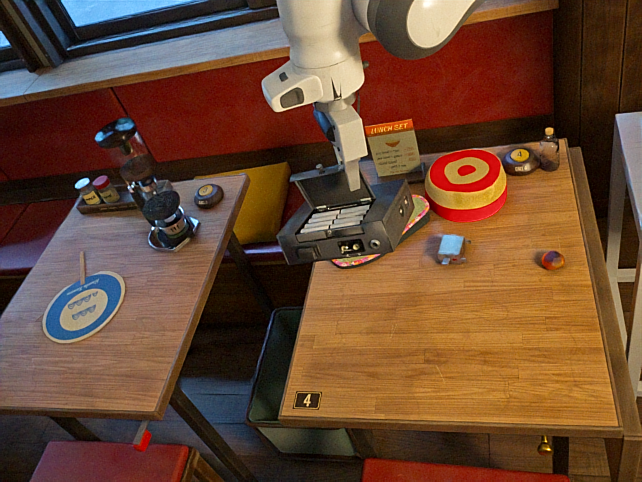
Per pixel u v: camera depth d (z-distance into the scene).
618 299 1.566
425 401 0.977
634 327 1.219
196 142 2.029
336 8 0.667
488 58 1.621
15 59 2.021
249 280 1.719
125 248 1.503
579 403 0.904
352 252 0.865
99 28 1.915
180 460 1.319
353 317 1.143
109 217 1.623
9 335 1.388
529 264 1.116
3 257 2.114
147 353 1.226
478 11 1.417
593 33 1.581
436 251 1.204
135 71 1.735
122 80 1.748
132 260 1.460
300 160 2.035
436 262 1.183
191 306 1.288
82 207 1.647
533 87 1.660
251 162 2.101
